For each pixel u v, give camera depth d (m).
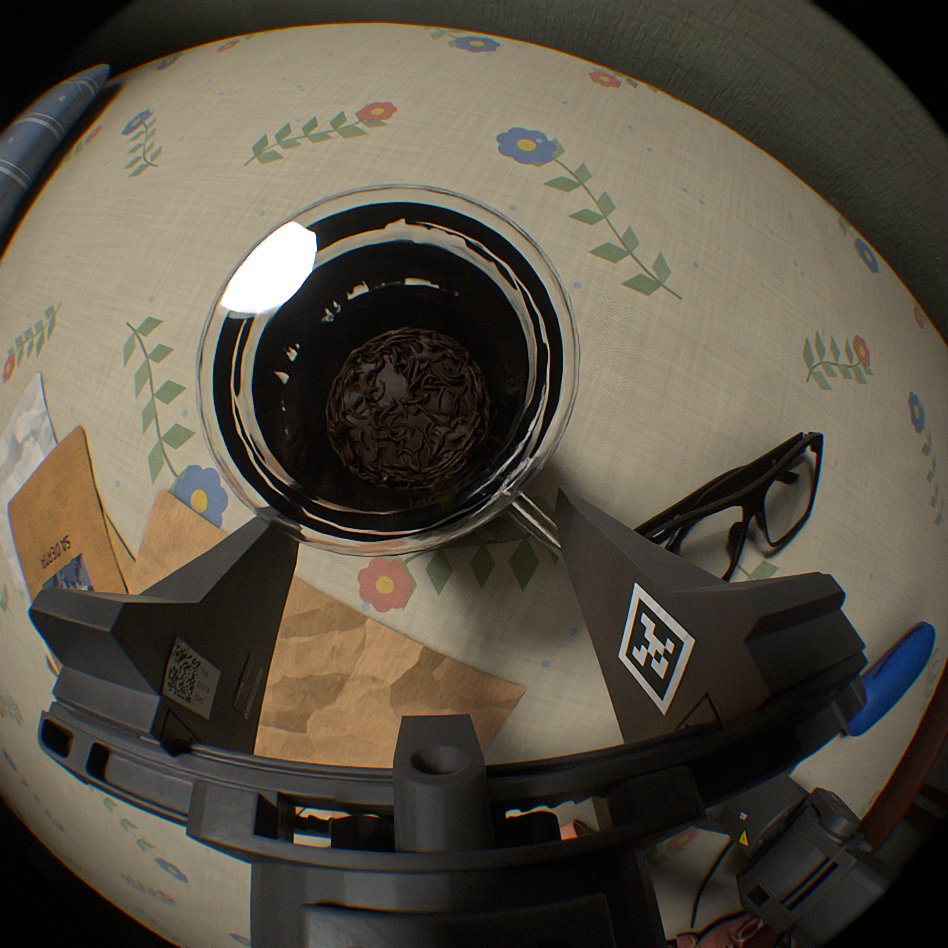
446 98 0.221
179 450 0.207
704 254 0.225
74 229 0.205
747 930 0.195
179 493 0.207
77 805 0.193
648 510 0.218
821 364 0.227
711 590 0.065
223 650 0.075
